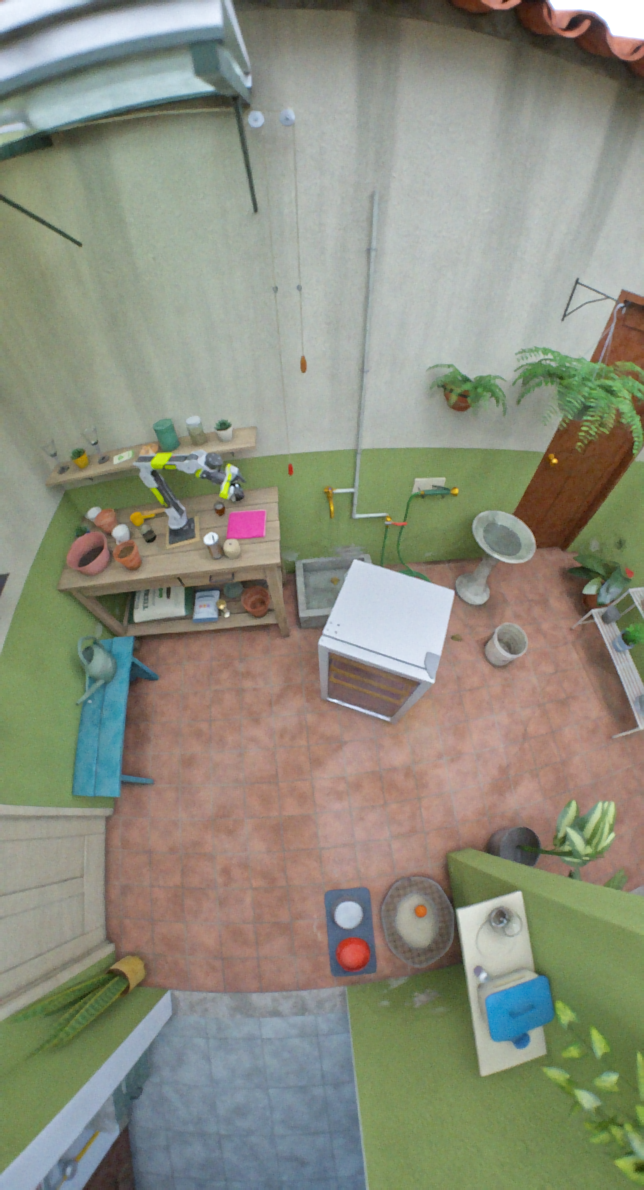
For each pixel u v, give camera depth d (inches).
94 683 62.28
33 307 33.76
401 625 55.84
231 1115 32.47
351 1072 38.57
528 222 31.45
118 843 63.32
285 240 34.27
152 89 16.03
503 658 81.69
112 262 32.24
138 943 51.77
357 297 42.18
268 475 71.13
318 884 60.98
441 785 71.76
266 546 64.30
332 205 30.79
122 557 58.73
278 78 17.73
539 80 16.24
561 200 28.09
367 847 65.12
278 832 66.89
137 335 42.07
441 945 50.17
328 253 36.32
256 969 50.78
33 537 53.90
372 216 31.70
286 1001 47.13
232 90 10.19
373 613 57.01
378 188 29.07
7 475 46.38
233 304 41.12
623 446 70.49
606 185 25.04
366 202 30.60
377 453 69.15
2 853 36.14
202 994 46.99
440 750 76.05
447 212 31.46
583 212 28.88
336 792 71.64
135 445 58.56
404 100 20.03
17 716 45.37
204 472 50.53
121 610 87.98
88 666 60.76
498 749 75.41
